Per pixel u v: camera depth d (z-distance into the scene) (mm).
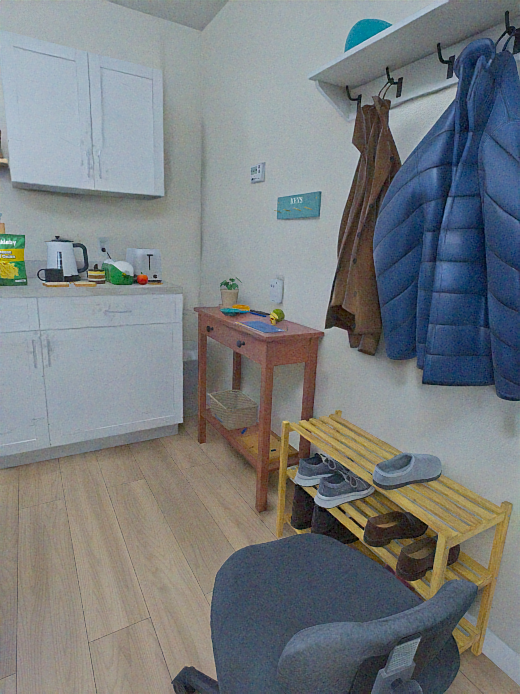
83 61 2003
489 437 1124
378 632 478
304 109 1713
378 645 476
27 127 1956
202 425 2341
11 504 1760
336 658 477
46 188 2189
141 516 1717
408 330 1180
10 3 2053
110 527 1643
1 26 2056
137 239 2612
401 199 1066
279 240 1960
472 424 1164
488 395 1116
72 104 2026
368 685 534
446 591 540
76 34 2217
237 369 2375
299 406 1926
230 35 2219
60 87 1986
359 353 1544
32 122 1962
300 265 1828
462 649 1121
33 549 1511
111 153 2161
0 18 2047
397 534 1209
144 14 2355
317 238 1707
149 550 1529
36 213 2307
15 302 1819
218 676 617
